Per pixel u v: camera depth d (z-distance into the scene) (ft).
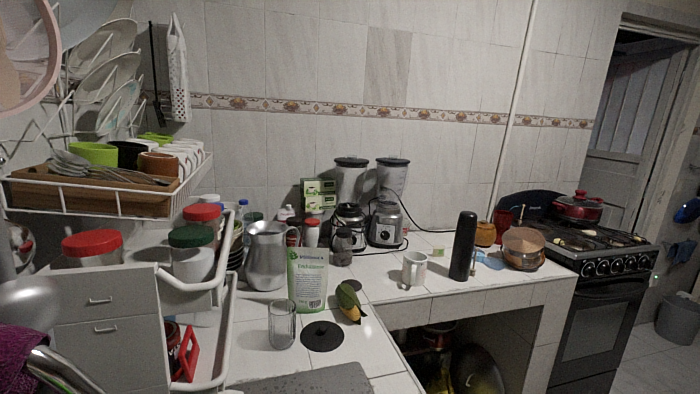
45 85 1.185
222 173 3.890
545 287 3.648
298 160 4.128
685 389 5.817
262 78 3.733
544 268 3.890
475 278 3.547
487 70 4.597
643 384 5.880
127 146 2.251
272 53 3.692
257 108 3.806
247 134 3.853
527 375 4.015
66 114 2.149
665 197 6.822
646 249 4.246
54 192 1.686
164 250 2.327
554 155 5.433
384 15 3.953
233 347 2.322
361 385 2.039
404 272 3.331
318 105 4.012
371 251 4.109
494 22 4.423
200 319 2.456
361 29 3.916
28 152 1.845
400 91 4.288
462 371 4.956
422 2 4.049
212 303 1.714
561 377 4.502
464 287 3.341
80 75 2.423
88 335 1.499
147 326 1.572
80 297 1.445
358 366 2.192
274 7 3.570
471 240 3.321
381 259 3.893
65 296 1.425
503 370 4.386
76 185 1.674
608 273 4.003
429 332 4.800
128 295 1.506
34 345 0.747
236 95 3.699
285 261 3.078
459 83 4.519
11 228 1.315
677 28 5.703
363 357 2.294
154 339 1.600
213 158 3.812
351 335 2.517
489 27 4.422
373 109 4.243
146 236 2.565
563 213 4.987
